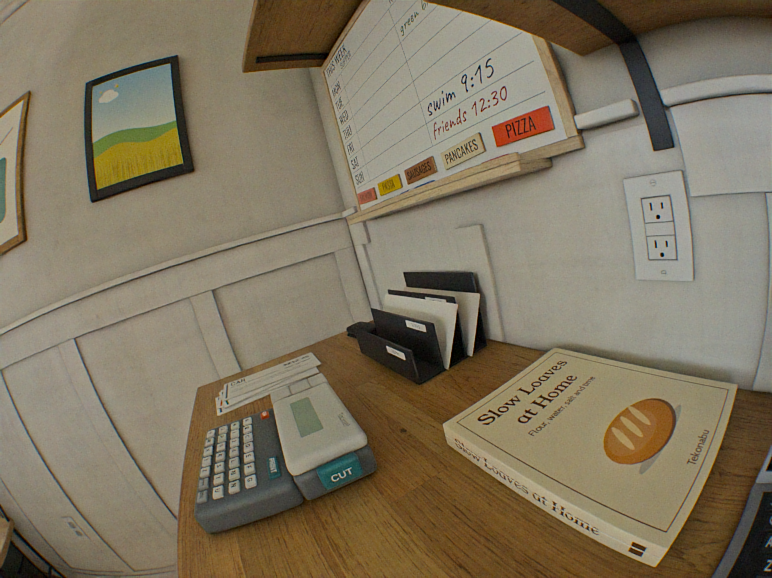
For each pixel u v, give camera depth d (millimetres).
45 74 418
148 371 671
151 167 650
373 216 634
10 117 355
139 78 599
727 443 143
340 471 261
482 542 183
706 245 212
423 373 486
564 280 385
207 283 743
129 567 521
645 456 171
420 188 474
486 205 466
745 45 79
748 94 109
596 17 164
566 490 178
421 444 325
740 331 187
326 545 209
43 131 469
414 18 421
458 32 367
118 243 632
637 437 193
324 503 262
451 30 375
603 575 112
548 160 339
